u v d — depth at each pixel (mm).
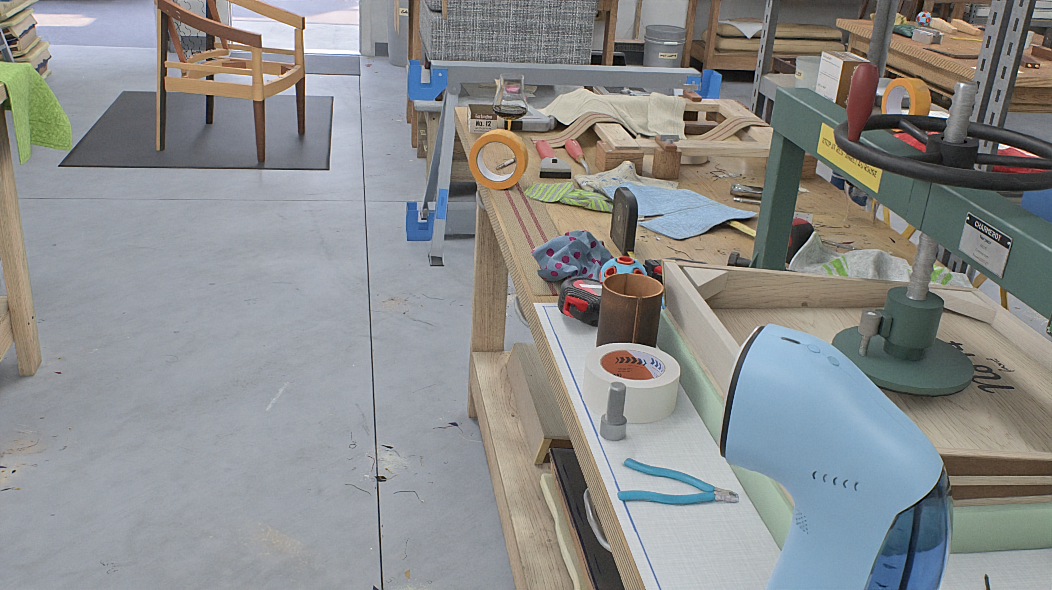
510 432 2380
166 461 2550
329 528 2346
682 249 1736
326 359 3096
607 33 5197
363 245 3973
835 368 763
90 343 3094
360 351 3158
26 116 2613
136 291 3454
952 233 1040
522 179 2036
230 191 4458
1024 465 980
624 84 3924
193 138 5153
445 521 2398
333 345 3183
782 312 1370
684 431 1185
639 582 936
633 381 1189
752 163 2258
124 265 3649
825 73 2343
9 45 5692
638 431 1179
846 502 751
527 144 2283
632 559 966
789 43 7257
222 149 5010
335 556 2257
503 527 2187
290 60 7032
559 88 4720
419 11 4842
